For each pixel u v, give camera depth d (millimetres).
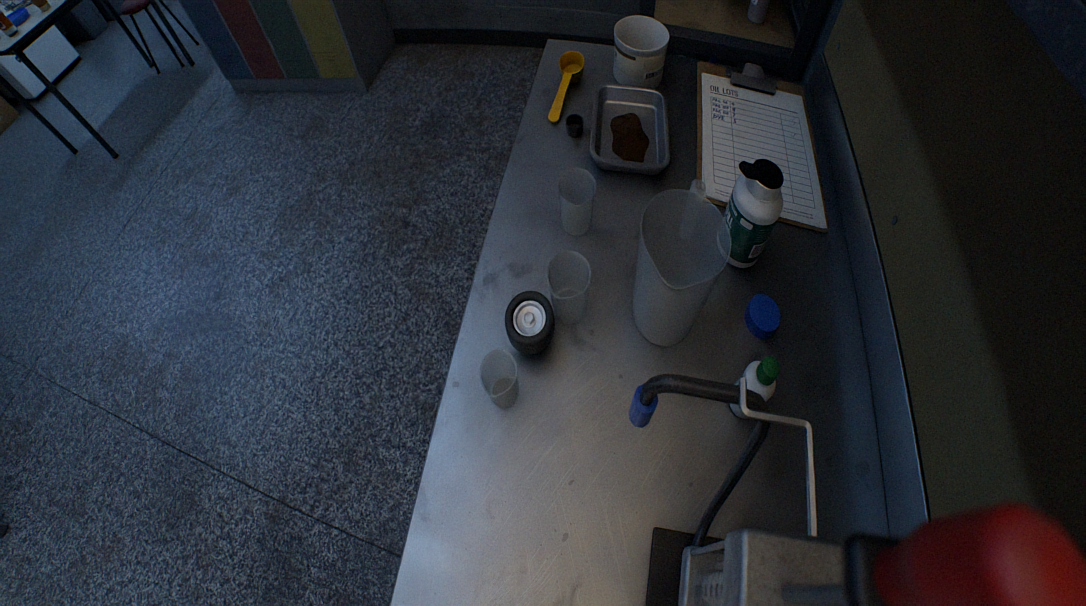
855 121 559
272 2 1895
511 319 482
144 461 1349
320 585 1164
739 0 915
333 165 2011
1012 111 292
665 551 398
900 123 450
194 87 2550
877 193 493
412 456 1350
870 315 481
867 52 532
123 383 1507
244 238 1835
